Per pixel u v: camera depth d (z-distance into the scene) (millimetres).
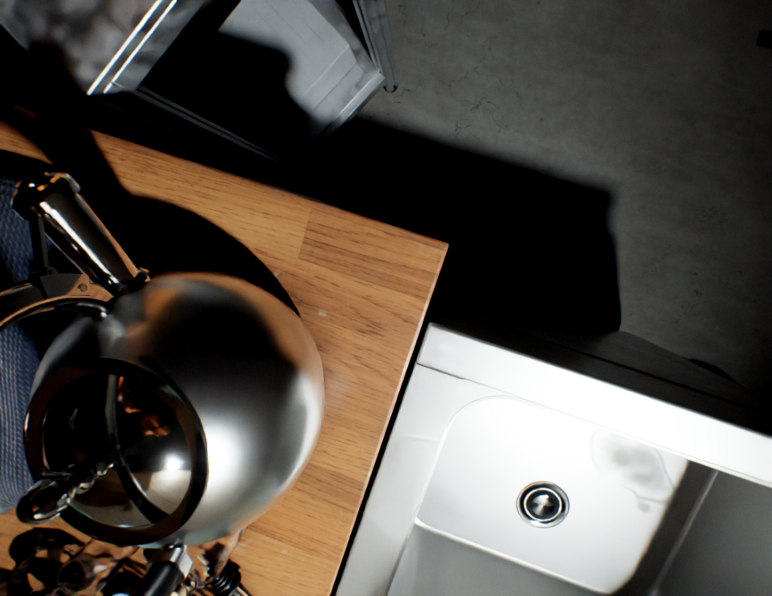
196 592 453
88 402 250
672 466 673
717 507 644
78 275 255
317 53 976
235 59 1001
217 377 267
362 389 395
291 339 319
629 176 1160
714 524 640
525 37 1142
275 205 380
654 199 1161
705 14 1082
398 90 1202
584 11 1115
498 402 693
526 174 1192
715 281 1172
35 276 243
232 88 1012
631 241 1184
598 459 686
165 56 1001
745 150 1116
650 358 726
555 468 697
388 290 378
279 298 385
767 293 1160
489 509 722
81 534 461
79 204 263
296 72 988
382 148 1231
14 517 469
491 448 706
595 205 1182
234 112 1120
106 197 399
